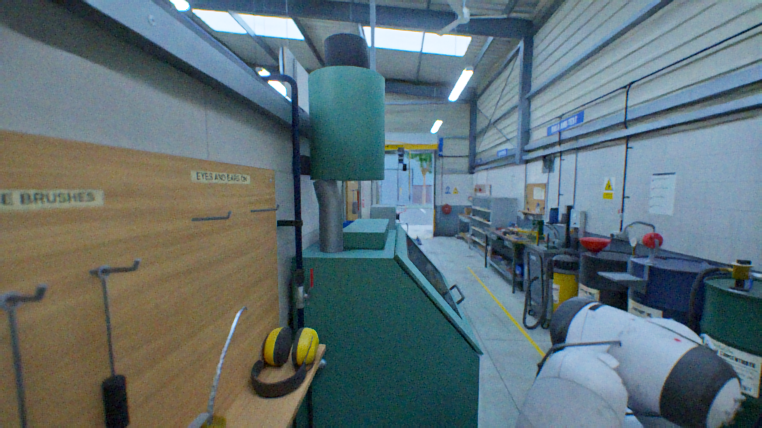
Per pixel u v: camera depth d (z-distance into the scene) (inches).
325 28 316.28
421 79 425.57
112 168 14.35
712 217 102.48
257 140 30.88
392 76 428.26
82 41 13.87
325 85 37.87
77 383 12.83
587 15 173.45
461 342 37.68
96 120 14.52
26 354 11.07
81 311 12.98
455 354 37.87
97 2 13.02
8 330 10.56
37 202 11.38
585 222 172.71
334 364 39.01
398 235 52.55
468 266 278.08
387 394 38.91
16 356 9.94
